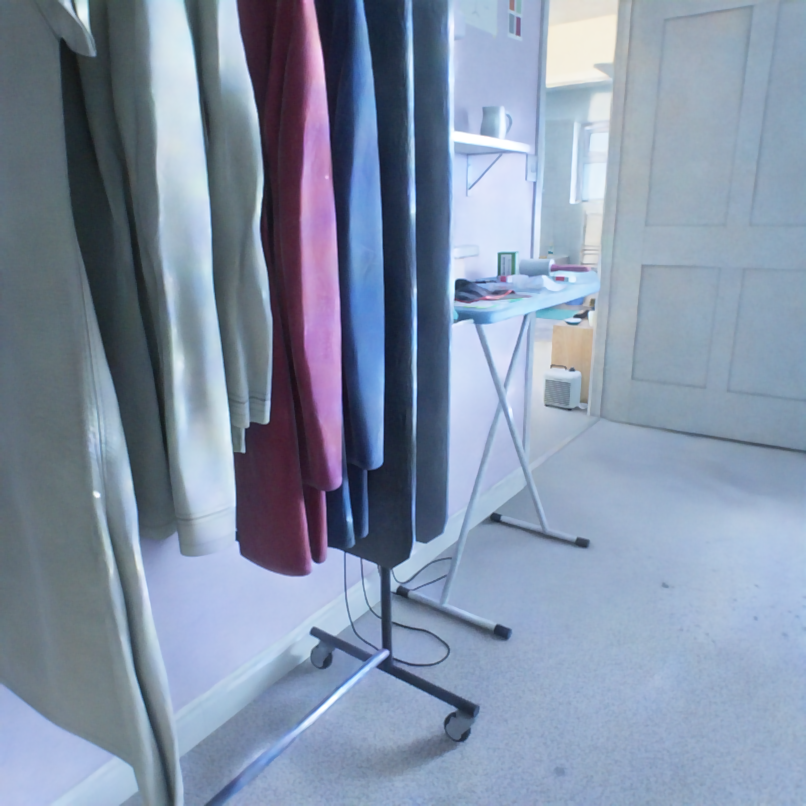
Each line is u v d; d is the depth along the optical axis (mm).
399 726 1391
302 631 1588
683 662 1577
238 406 677
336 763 1300
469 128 1871
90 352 558
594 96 7147
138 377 637
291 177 666
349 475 919
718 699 1457
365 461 869
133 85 542
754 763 1288
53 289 568
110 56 535
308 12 643
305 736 1368
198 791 1240
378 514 992
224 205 615
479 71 1868
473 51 1826
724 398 3047
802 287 2780
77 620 715
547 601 1830
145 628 638
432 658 1602
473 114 1877
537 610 1789
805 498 2458
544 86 2189
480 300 1461
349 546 894
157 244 556
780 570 1972
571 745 1336
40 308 575
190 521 646
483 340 1607
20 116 515
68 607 710
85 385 561
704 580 1924
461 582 1929
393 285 860
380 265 810
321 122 685
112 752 782
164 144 545
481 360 2154
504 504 2439
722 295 2944
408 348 883
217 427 641
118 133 592
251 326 665
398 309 868
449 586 1789
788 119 2663
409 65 787
